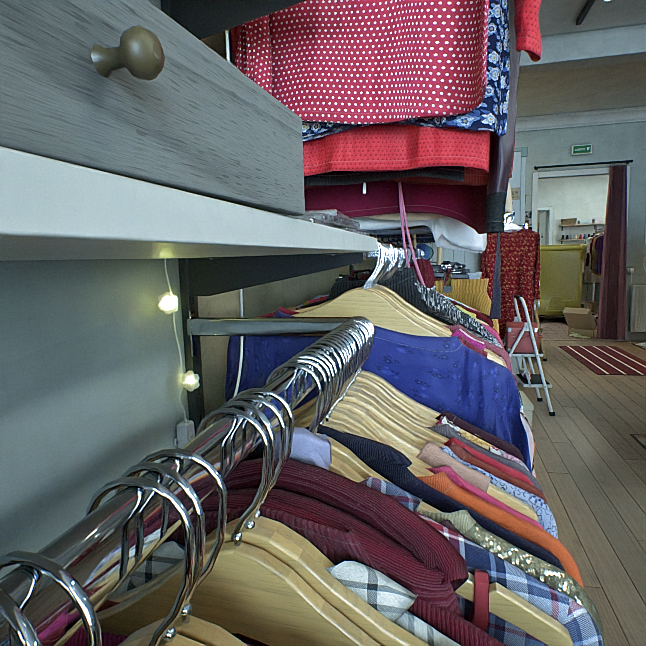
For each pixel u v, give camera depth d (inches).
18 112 4.79
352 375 22.89
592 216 427.82
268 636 11.69
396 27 31.56
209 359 35.60
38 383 20.58
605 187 422.62
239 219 9.21
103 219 5.53
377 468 19.27
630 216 254.75
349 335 22.75
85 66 5.60
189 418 32.70
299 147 12.30
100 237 5.51
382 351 31.00
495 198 33.47
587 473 108.81
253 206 10.29
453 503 18.94
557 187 431.02
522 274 168.95
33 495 20.33
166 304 28.65
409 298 35.66
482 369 29.72
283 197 11.32
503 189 33.56
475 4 30.07
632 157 251.04
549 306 335.89
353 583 12.05
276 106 10.88
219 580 11.83
